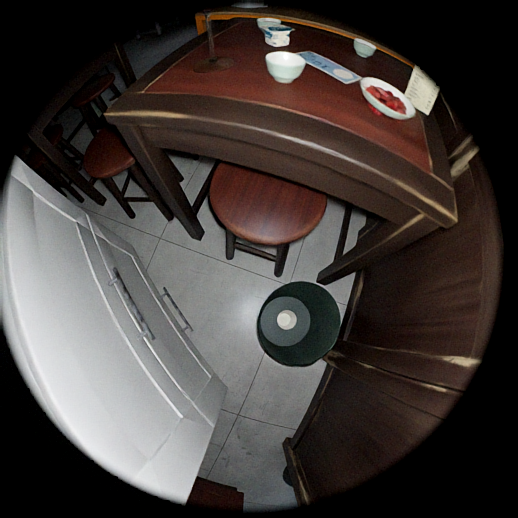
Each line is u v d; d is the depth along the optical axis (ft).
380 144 0.848
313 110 0.893
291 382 2.757
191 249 3.231
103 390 0.850
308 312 2.980
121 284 1.697
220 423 2.605
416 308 1.373
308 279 3.104
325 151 0.834
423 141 0.875
